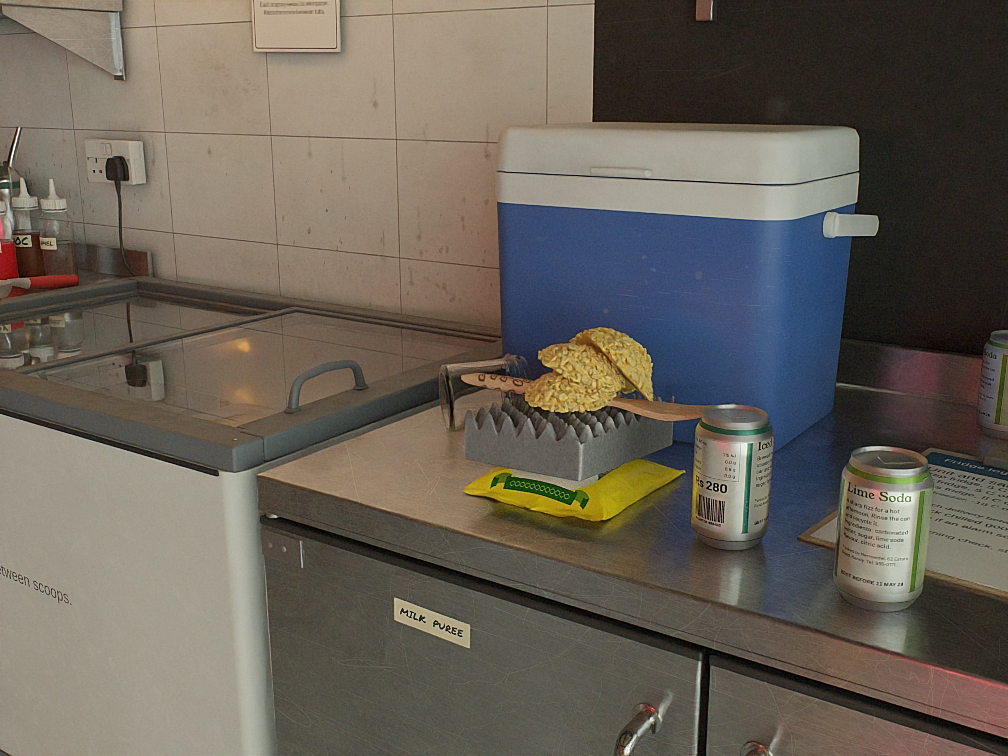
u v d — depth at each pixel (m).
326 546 1.072
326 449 1.186
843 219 1.186
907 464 0.803
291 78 1.922
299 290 2.026
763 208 1.087
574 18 1.579
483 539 0.953
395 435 1.234
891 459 0.811
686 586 0.858
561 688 0.938
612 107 1.575
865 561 0.804
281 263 2.038
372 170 1.861
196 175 2.120
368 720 1.093
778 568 0.890
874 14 1.343
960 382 1.351
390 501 1.036
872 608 0.815
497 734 0.994
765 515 0.921
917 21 1.316
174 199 2.173
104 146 2.189
